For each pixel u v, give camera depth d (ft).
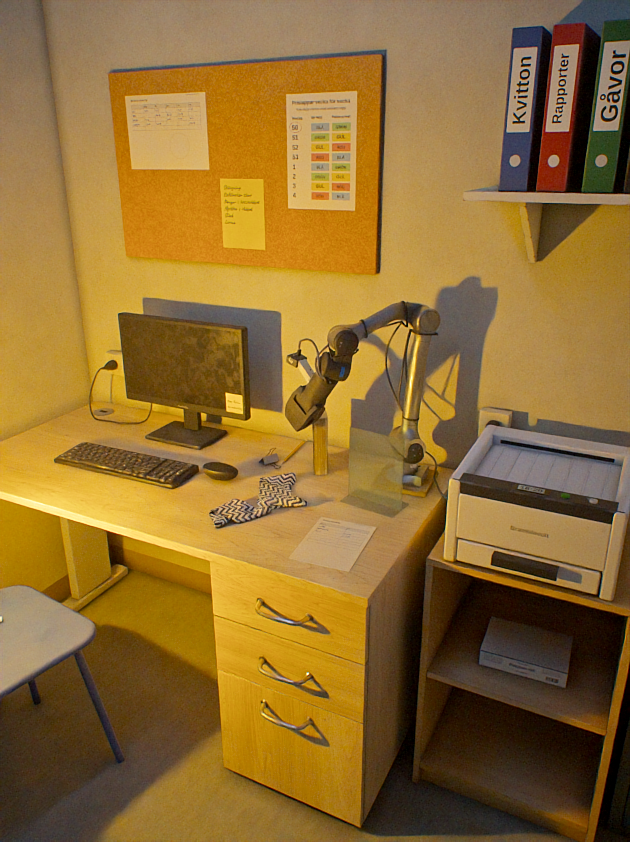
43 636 5.831
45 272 7.704
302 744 5.663
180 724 6.846
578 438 6.055
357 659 5.083
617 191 4.826
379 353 6.664
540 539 4.889
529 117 4.659
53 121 7.472
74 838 5.715
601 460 5.481
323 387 5.884
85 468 6.717
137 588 8.987
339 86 5.947
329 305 6.740
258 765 6.012
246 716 5.870
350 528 5.647
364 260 6.363
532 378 6.067
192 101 6.632
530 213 5.167
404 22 5.596
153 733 6.742
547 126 4.627
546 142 4.661
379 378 6.752
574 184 4.976
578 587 4.876
